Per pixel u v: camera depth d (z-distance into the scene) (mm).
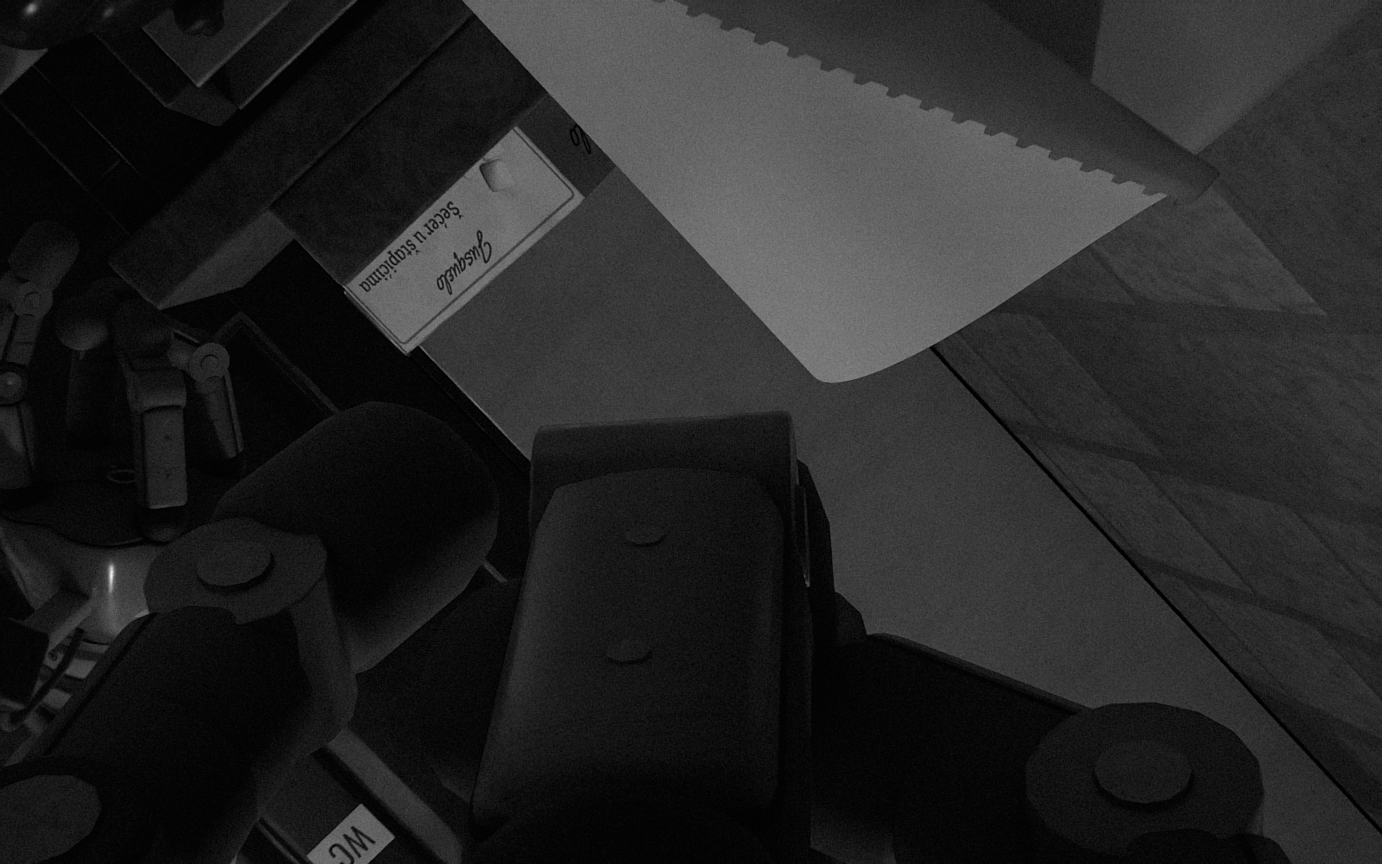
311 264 3109
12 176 3057
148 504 841
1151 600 3279
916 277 378
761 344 3188
